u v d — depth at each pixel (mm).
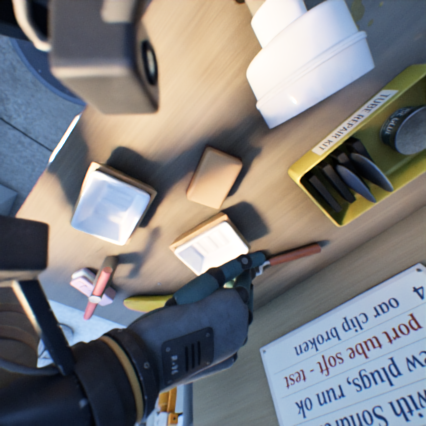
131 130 313
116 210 357
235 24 259
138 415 121
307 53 191
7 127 1044
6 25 528
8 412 92
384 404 320
